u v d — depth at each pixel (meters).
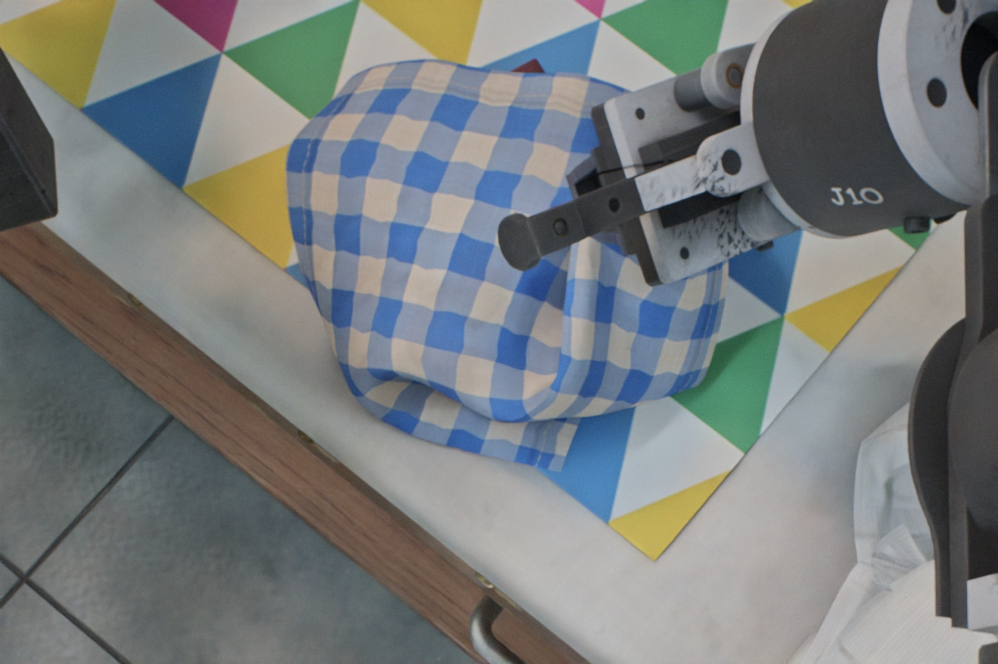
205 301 0.589
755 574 0.566
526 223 0.395
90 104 0.603
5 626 1.412
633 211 0.415
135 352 1.262
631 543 0.568
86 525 1.429
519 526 0.570
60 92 0.604
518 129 0.531
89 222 0.596
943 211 0.398
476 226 0.525
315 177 0.548
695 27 0.606
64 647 1.408
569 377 0.524
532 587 0.569
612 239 0.472
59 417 1.449
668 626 0.563
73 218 0.598
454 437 0.574
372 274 0.542
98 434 1.445
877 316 0.584
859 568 0.526
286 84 0.604
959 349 0.362
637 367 0.549
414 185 0.531
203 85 0.604
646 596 0.565
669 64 0.603
